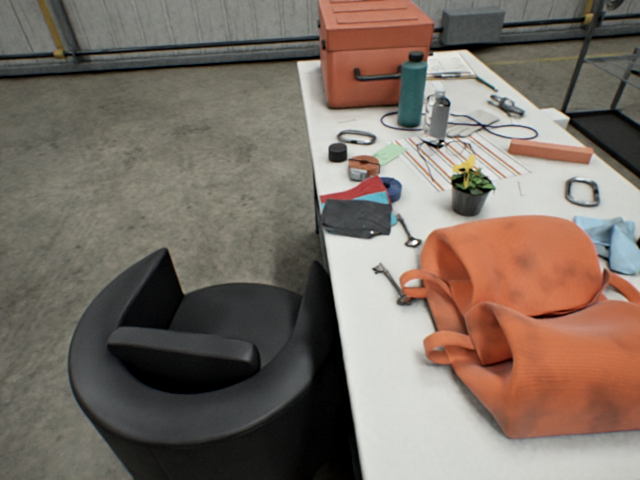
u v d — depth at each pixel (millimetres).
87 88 4389
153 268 1273
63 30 4468
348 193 1033
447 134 1273
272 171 2955
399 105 1300
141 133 3511
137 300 1197
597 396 543
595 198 979
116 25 4540
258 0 4502
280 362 989
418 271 744
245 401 915
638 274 802
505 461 554
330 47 1316
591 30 3008
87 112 3898
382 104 1440
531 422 559
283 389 935
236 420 887
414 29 1296
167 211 2631
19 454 1511
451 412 608
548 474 541
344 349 700
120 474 1444
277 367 978
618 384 540
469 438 579
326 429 1159
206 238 2409
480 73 1662
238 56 4763
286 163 3034
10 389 1713
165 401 925
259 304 1431
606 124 3289
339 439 1504
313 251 2287
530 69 4306
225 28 4640
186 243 2382
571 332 583
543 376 540
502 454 561
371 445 576
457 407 613
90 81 4553
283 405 913
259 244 2350
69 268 2259
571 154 1111
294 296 1465
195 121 3655
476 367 633
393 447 573
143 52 4730
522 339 565
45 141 3461
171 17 4535
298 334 1052
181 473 938
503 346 638
